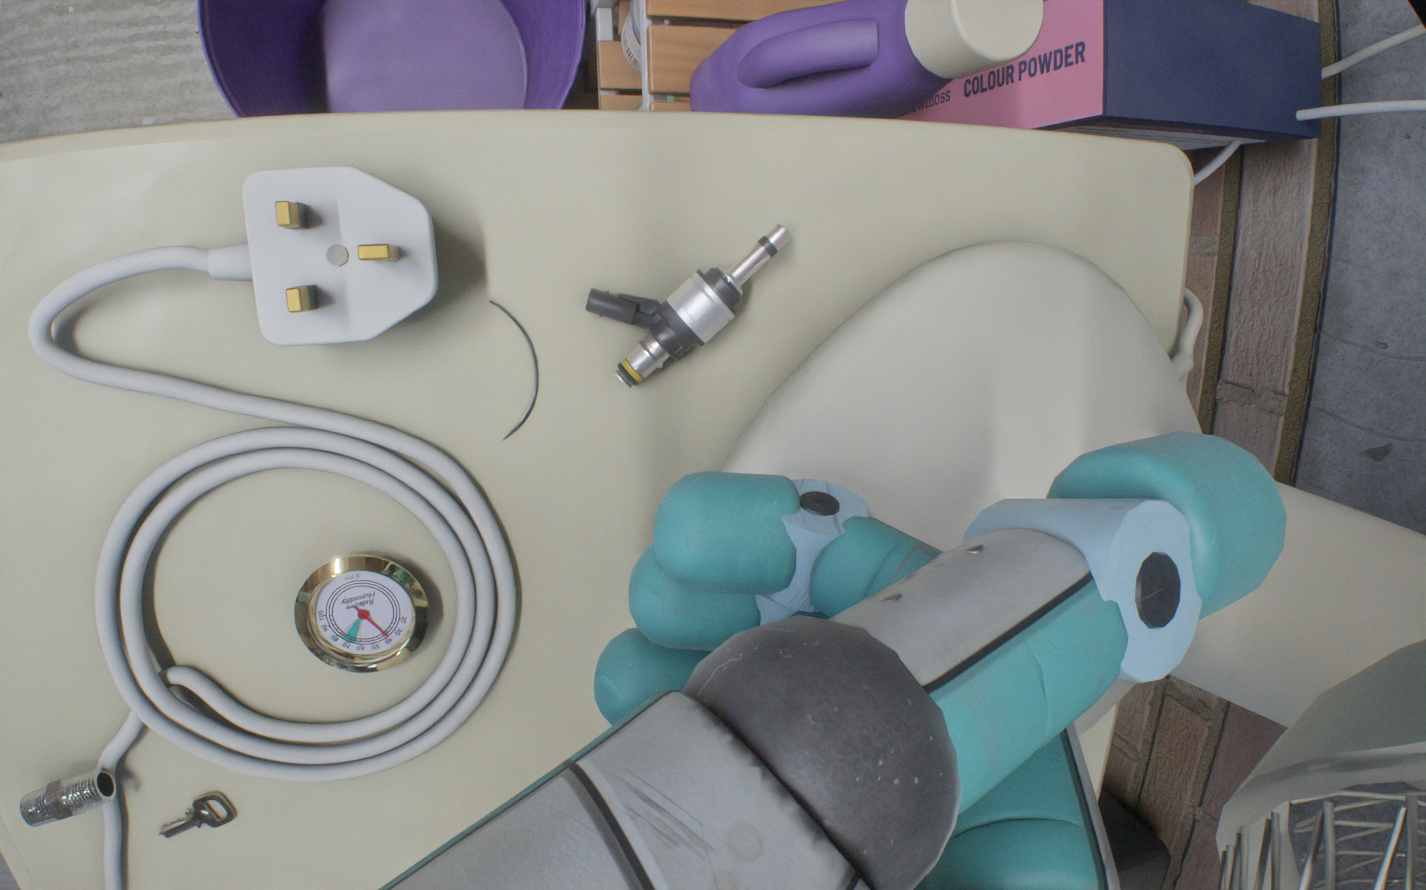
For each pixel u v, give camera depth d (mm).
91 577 225
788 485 124
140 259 189
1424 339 386
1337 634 158
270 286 194
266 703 252
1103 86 365
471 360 241
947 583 70
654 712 60
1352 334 434
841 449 243
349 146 215
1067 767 79
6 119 804
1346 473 447
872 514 245
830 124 253
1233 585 80
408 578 245
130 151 198
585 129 232
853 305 272
